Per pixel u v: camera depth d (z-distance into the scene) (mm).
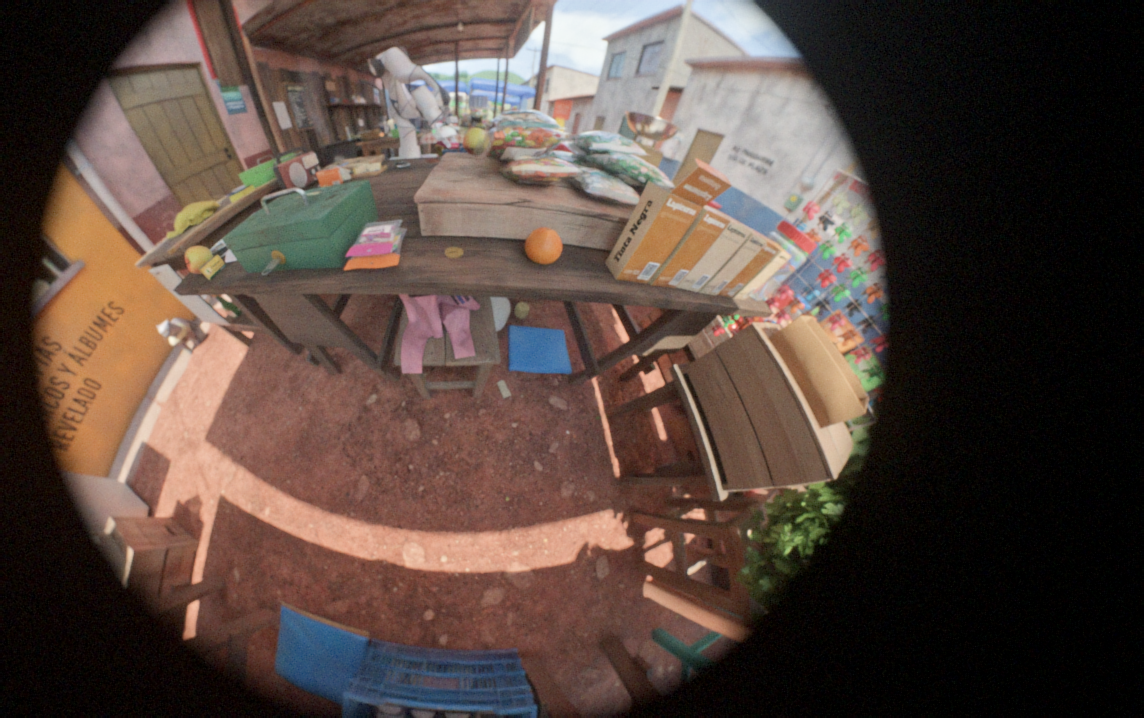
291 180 568
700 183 130
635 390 822
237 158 1234
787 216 1124
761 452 161
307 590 315
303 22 776
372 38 1510
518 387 865
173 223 795
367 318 1103
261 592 258
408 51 2204
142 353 620
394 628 279
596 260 308
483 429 753
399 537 492
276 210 271
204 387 743
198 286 278
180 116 553
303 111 1626
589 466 633
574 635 236
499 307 950
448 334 545
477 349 517
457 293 279
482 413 791
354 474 619
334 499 550
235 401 732
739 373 253
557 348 961
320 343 591
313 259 274
